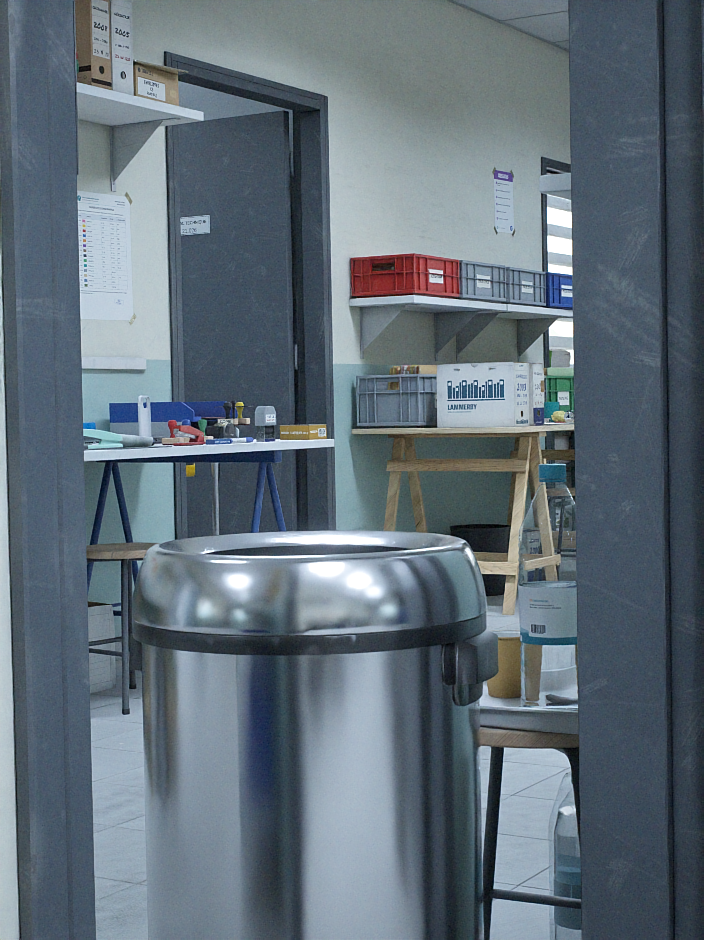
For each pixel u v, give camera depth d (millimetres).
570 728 1989
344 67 6913
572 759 2046
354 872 1713
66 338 863
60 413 860
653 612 1737
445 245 7679
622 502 1750
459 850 1792
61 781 861
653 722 1742
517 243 8332
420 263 6832
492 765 2290
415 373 6833
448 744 1774
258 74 6376
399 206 7311
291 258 6839
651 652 1740
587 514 1771
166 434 5437
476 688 1824
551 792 3627
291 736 1703
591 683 1777
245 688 1712
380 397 6878
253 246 6889
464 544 1845
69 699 866
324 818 1706
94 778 3851
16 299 834
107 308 5612
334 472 6833
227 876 1729
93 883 883
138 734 4364
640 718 1749
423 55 7494
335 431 6859
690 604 1730
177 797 1768
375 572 1714
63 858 863
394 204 7273
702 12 1651
